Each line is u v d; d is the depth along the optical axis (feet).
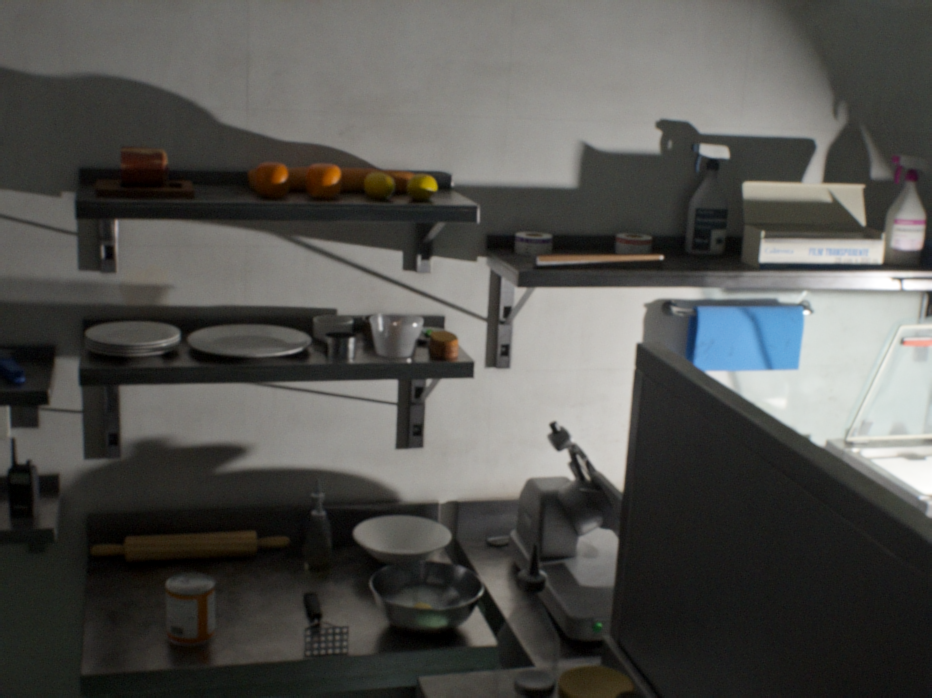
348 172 9.293
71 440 9.610
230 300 9.627
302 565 9.874
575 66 9.806
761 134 10.352
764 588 3.815
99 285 9.350
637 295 10.464
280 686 8.503
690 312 10.383
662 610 4.566
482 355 10.264
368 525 10.113
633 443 4.798
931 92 10.639
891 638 3.166
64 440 9.596
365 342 9.567
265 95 9.280
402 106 9.555
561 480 9.795
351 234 9.724
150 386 9.651
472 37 9.545
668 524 4.502
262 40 9.168
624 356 10.585
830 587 3.448
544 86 9.787
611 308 10.437
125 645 8.476
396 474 10.358
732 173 10.381
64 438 9.592
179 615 8.467
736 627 3.999
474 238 9.979
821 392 11.164
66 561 9.857
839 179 10.642
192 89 9.138
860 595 3.303
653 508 4.631
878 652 3.224
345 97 9.430
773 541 3.757
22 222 9.090
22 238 9.120
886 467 10.382
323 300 9.810
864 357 11.179
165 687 8.238
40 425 9.519
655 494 4.611
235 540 9.867
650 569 4.667
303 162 9.483
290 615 9.042
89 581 9.386
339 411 10.088
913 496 9.570
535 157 9.924
